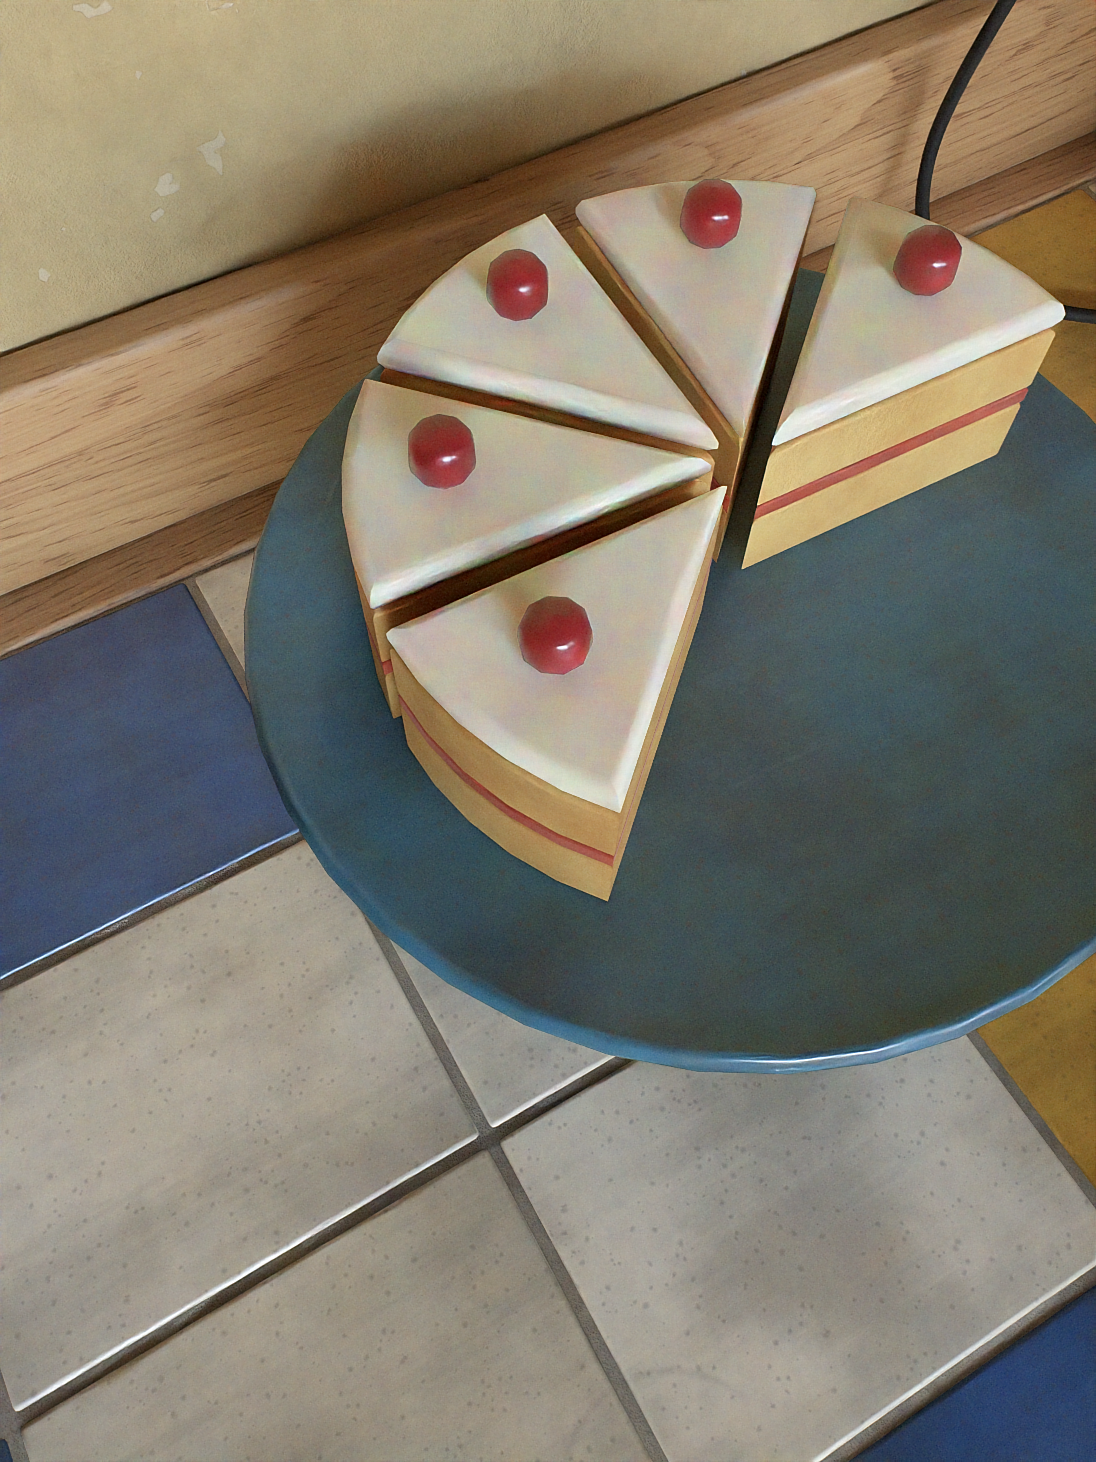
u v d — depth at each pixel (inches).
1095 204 23.39
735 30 18.88
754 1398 14.08
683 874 12.97
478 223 18.05
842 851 13.11
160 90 15.09
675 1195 15.08
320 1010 16.10
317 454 15.53
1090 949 12.59
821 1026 12.23
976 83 21.32
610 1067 15.84
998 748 13.70
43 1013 16.06
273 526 14.94
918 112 21.12
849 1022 12.25
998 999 12.28
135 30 14.41
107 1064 15.76
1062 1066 15.85
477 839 13.13
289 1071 15.73
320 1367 14.18
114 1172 15.15
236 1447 13.82
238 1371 14.16
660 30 18.16
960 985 12.44
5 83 14.15
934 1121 15.52
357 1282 14.59
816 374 12.99
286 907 16.76
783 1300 14.55
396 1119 15.47
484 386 13.13
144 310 17.02
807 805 13.35
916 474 14.97
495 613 11.56
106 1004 16.12
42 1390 14.08
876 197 22.31
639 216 14.09
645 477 12.37
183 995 16.18
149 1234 14.83
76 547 18.97
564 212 18.73
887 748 13.69
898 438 14.05
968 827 13.25
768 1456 13.82
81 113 14.83
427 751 12.78
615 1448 13.84
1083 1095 15.69
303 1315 14.43
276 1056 15.82
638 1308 14.49
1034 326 13.53
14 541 18.25
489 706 11.09
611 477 12.33
